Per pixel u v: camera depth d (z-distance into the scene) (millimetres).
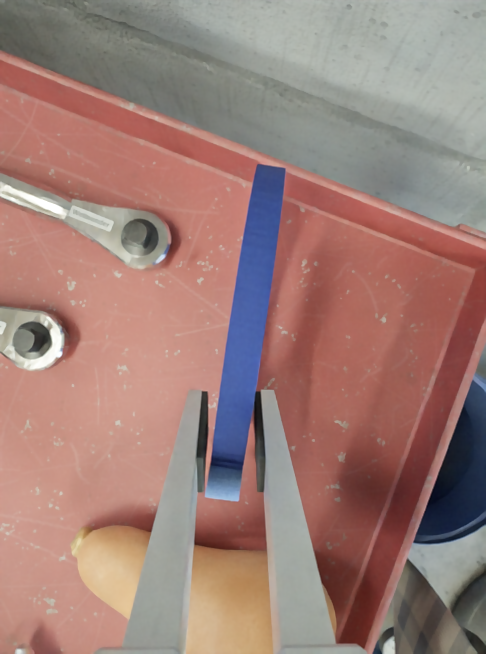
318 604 113
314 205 278
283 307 278
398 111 270
